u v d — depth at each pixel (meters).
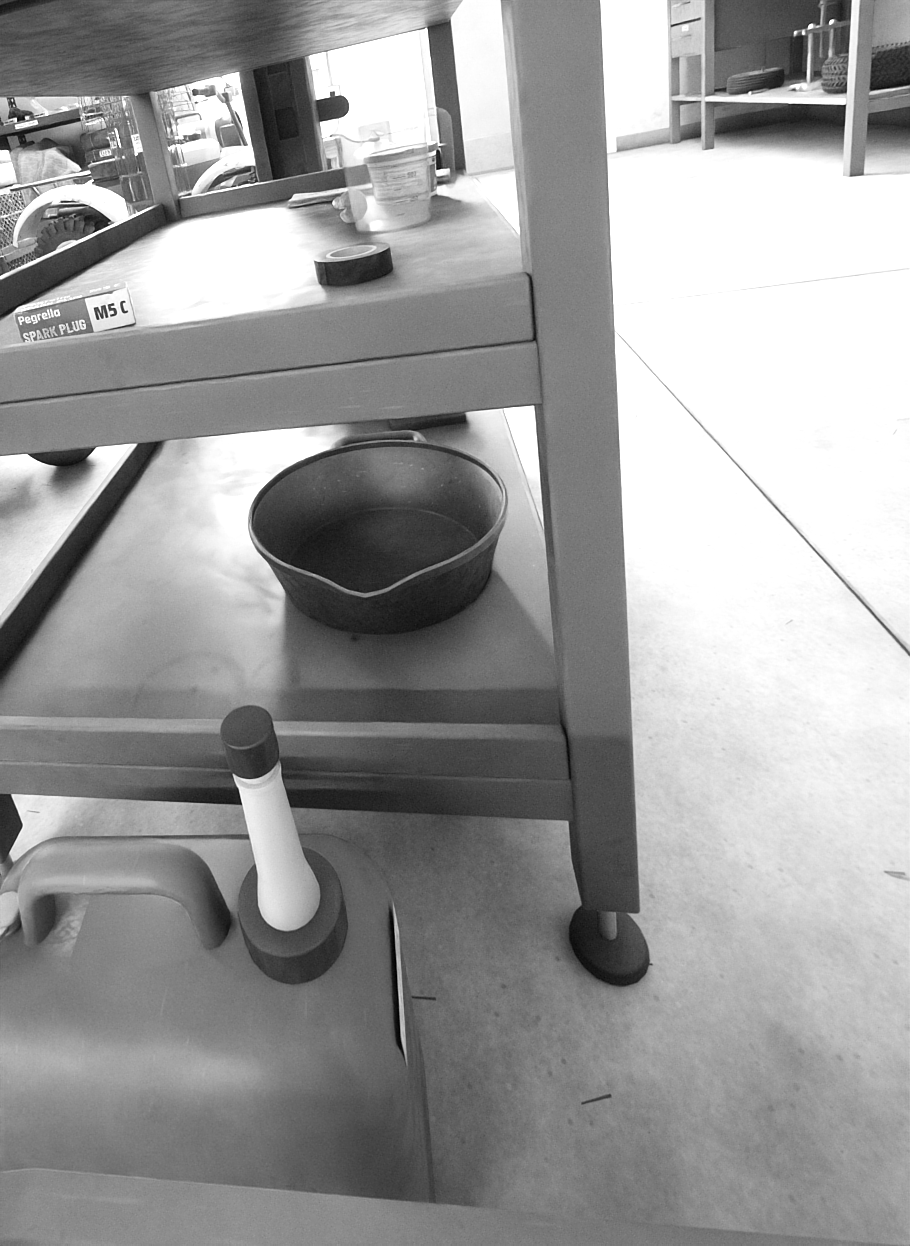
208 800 0.515
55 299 0.568
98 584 0.749
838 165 2.723
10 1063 0.348
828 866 0.522
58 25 0.449
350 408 0.387
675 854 0.551
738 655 0.712
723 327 1.489
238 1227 0.165
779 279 1.690
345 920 0.359
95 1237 0.168
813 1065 0.426
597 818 0.443
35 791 0.552
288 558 0.713
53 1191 0.177
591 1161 0.407
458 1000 0.491
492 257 0.535
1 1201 0.177
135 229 1.088
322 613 0.602
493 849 0.582
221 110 4.705
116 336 0.403
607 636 0.399
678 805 0.585
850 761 0.591
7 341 0.598
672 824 0.572
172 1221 0.168
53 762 0.538
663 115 4.186
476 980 0.500
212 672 0.593
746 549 0.852
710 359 1.358
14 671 0.645
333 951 0.349
